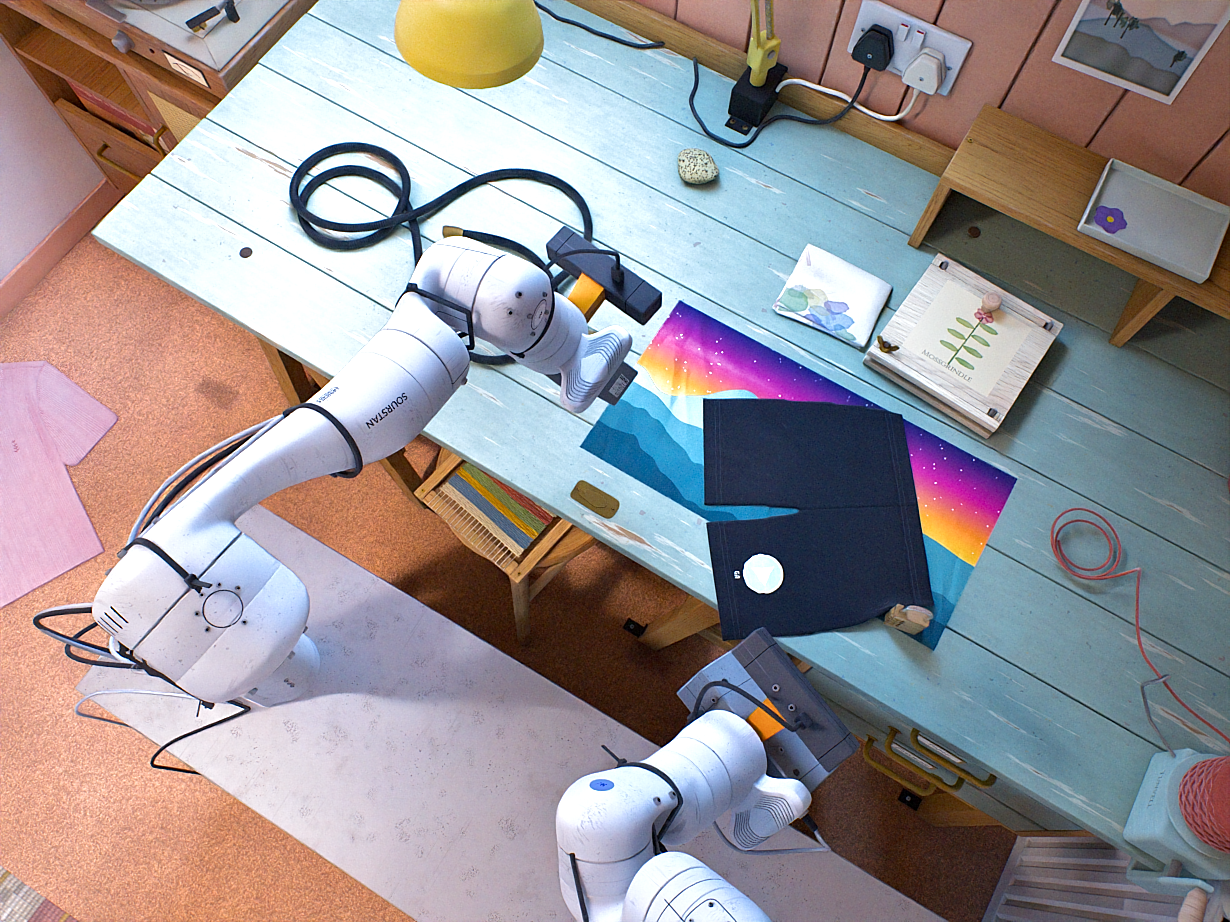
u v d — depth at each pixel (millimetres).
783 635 1120
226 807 1787
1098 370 1255
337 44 1455
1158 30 1053
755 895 1123
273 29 1510
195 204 1344
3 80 1893
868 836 1775
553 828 1149
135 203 1344
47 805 1786
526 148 1384
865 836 1775
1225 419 1230
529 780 1169
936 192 1217
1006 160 1189
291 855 1757
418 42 923
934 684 1102
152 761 1180
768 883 1128
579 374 876
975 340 1228
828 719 767
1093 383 1248
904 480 1190
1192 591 1145
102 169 2162
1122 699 1097
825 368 1254
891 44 1239
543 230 1332
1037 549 1164
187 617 531
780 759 815
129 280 2212
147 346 2148
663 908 591
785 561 1149
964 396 1198
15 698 1859
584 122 1402
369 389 636
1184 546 1166
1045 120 1228
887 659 1113
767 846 1143
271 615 550
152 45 1503
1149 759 1073
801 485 1187
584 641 1907
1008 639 1122
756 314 1284
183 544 538
